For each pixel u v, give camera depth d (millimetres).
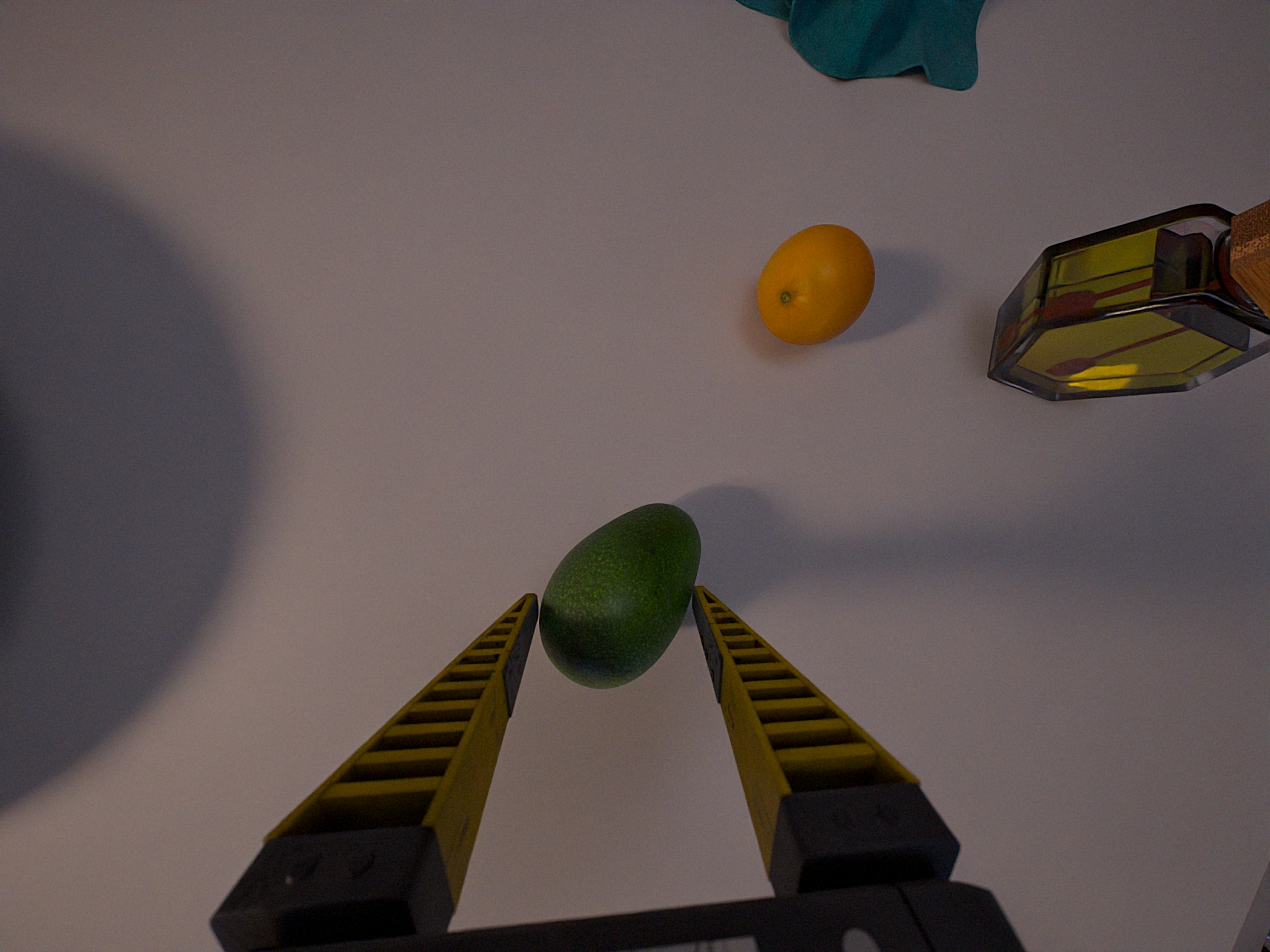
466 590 220
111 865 185
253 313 216
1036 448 287
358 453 218
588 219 250
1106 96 330
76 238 206
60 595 192
